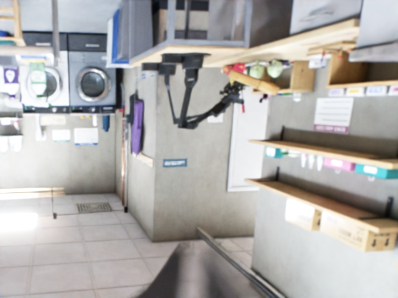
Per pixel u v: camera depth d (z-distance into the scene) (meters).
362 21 1.380
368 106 2.042
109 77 5.698
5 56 1.542
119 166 6.476
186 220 4.456
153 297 0.085
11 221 5.247
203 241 4.506
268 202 3.039
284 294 2.877
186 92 2.268
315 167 2.476
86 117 6.530
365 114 2.064
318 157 2.254
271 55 2.175
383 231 1.791
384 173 1.771
